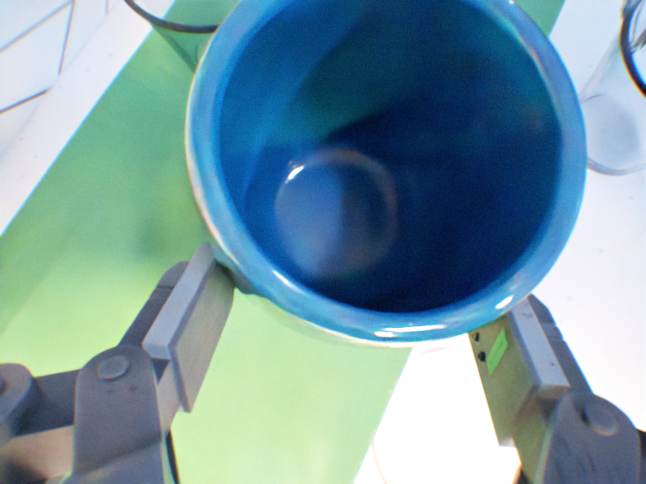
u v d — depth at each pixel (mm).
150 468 53
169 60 242
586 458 62
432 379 201
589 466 61
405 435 195
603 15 253
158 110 234
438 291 110
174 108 234
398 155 151
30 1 203
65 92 237
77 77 239
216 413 195
